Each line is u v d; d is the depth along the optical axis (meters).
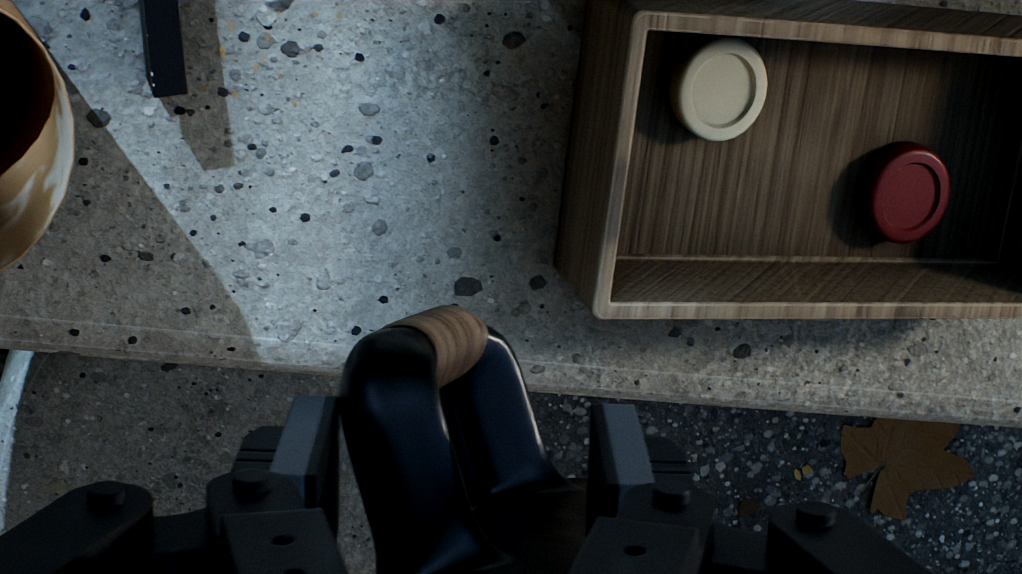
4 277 0.546
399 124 0.569
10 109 0.518
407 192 0.579
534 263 0.603
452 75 0.569
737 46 0.579
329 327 0.587
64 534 0.197
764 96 0.589
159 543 0.209
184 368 0.902
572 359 0.621
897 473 1.639
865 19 0.571
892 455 1.631
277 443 0.245
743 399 0.654
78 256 0.551
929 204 0.628
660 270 0.601
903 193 0.622
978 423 0.699
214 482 0.215
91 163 0.542
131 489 0.212
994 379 0.685
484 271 0.598
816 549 0.200
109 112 0.538
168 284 0.564
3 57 0.518
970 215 0.647
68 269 0.552
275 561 0.179
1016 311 0.619
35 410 0.884
